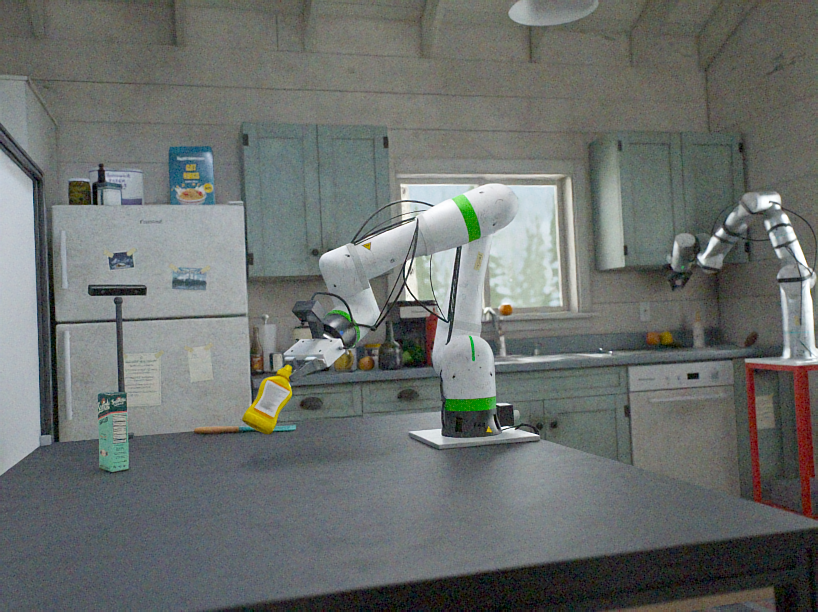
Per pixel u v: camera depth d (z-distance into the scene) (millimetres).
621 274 4649
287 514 1300
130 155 3953
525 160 4497
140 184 3635
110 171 3575
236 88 4104
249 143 3789
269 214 3808
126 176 3598
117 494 1539
